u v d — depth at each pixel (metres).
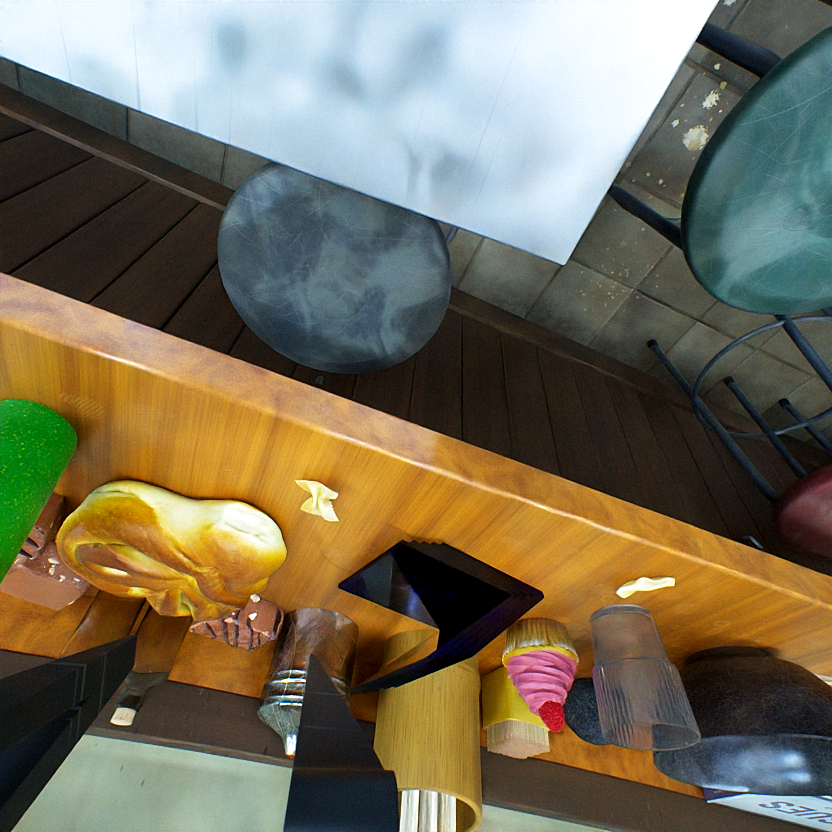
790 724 0.356
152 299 0.787
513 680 0.423
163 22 0.287
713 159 0.477
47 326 0.261
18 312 0.260
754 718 0.366
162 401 0.285
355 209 0.522
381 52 0.287
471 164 0.324
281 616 0.451
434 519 0.344
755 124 0.451
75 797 0.391
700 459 1.181
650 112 0.298
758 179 0.475
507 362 1.113
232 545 0.324
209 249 0.940
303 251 0.558
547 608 0.420
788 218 0.497
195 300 0.828
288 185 0.513
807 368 1.321
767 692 0.378
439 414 0.889
